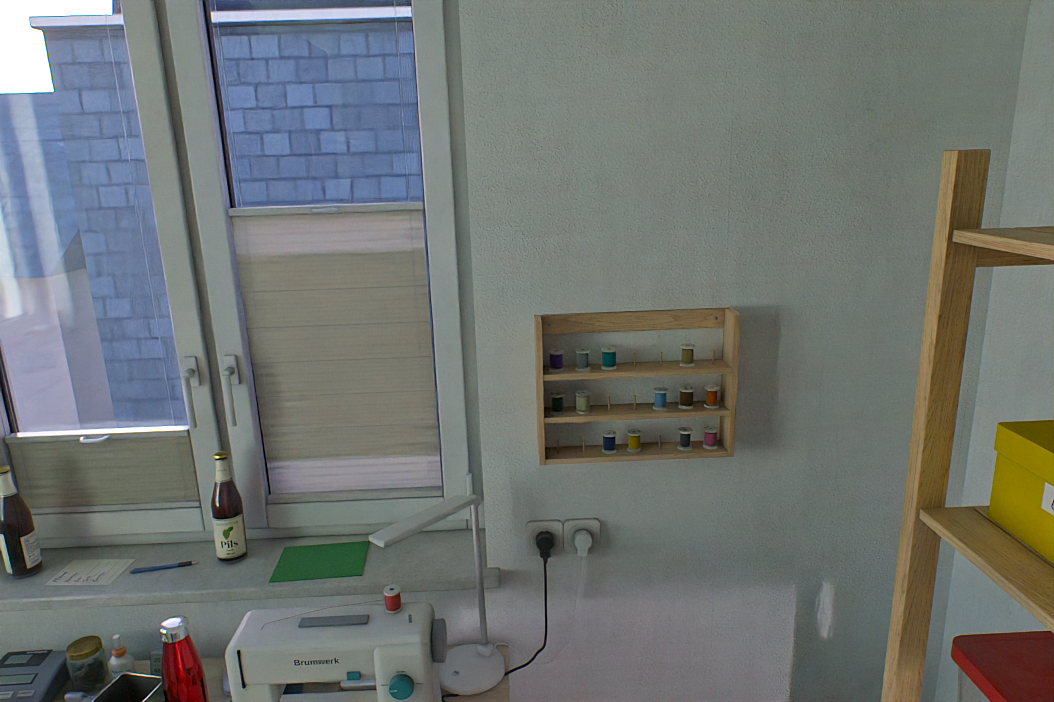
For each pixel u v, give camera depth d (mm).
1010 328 1441
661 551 1624
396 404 1697
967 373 1541
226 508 1629
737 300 1482
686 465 1572
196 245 1586
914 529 1064
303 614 1307
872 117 1398
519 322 1477
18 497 1614
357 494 1734
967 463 1593
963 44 1369
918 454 1041
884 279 1481
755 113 1388
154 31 1454
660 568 1635
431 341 1658
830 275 1475
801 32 1354
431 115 1513
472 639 1665
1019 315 1414
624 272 1458
